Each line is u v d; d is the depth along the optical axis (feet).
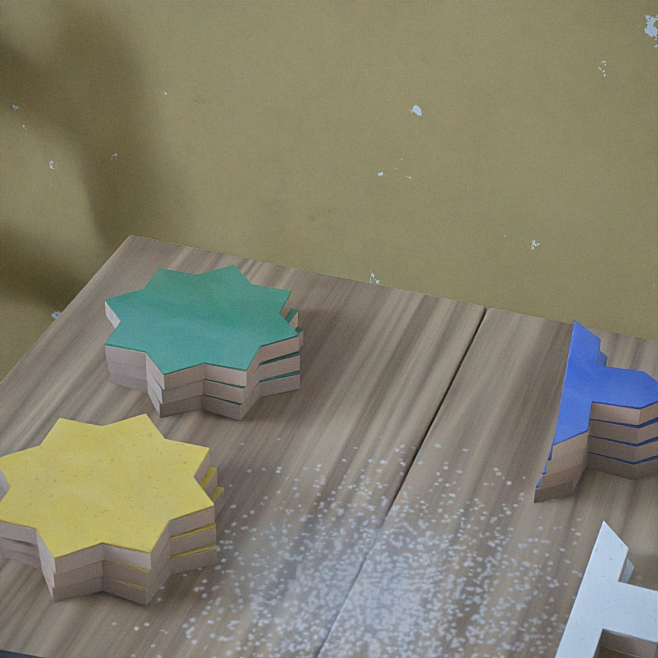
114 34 3.310
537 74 3.046
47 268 3.702
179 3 3.221
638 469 2.506
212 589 2.298
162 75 3.324
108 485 2.324
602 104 3.035
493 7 3.004
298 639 2.221
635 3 2.910
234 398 2.600
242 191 3.410
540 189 3.173
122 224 3.563
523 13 2.991
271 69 3.231
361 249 3.388
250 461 2.535
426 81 3.131
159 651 2.197
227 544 2.376
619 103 3.022
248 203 3.421
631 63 2.973
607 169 3.102
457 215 3.267
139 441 2.408
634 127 3.038
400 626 2.244
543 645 2.219
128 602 2.274
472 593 2.301
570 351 2.560
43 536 2.232
